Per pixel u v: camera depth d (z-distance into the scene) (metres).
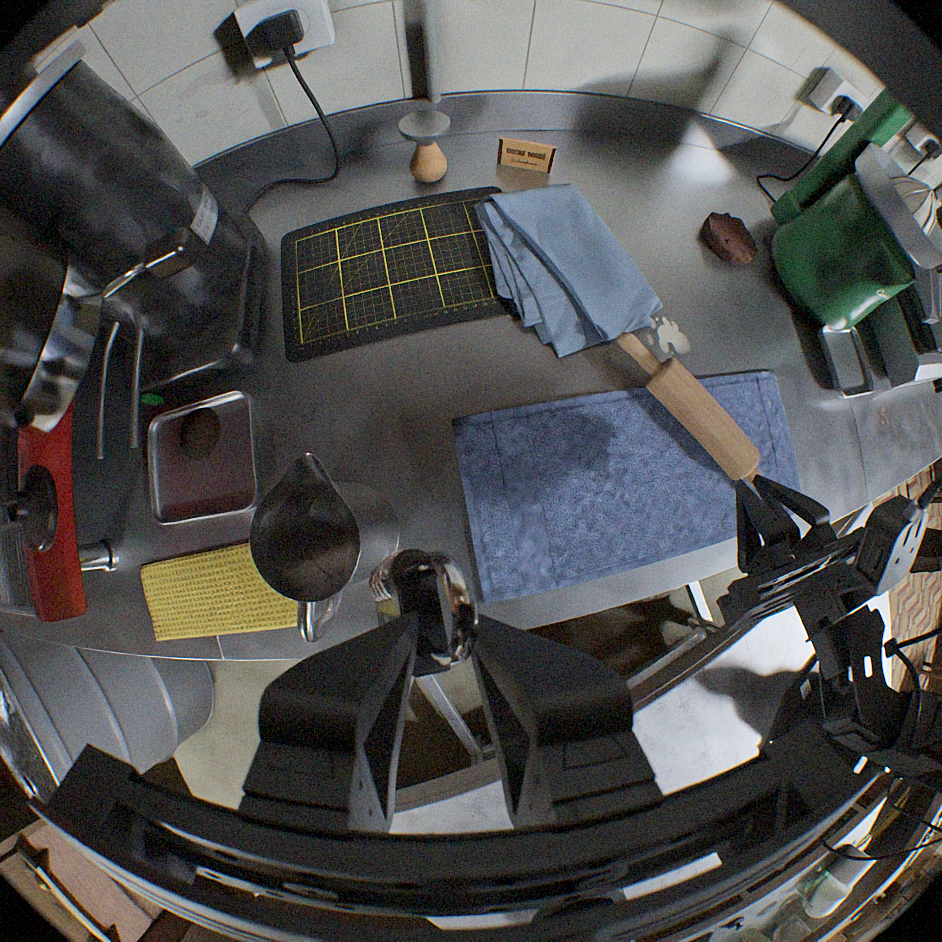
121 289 0.207
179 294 0.261
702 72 0.274
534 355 0.371
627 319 0.368
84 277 0.138
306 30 0.185
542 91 0.344
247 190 0.396
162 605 0.326
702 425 0.326
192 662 1.084
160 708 0.822
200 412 0.354
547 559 0.345
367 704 0.064
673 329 0.378
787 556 0.210
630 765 0.051
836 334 0.371
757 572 0.230
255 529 0.241
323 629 0.261
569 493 0.352
